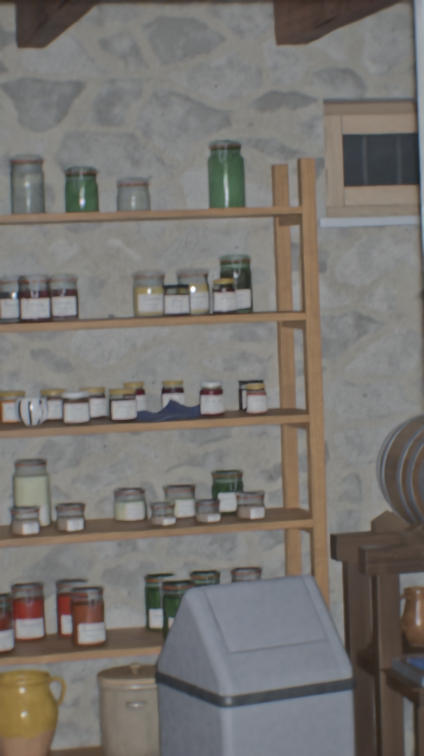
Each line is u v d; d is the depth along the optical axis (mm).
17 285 5888
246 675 4451
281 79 6040
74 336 5934
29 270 5894
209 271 5919
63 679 5976
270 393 6079
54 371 5925
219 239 6020
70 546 5961
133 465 5993
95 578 5983
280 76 6039
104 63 5915
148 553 6017
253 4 6009
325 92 6073
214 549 6063
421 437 5777
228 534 6071
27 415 5689
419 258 6167
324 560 5779
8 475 5909
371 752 6043
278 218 6002
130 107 5939
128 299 5966
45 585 5950
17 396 5904
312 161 5714
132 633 5898
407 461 5776
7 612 5639
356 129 6253
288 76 6045
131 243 5959
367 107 6280
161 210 5624
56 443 5937
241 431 6064
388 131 6277
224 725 4431
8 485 5910
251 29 6012
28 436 5568
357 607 6011
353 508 6157
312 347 5740
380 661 5720
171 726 4675
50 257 5906
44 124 5883
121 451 5983
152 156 5961
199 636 4510
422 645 5935
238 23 6002
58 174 5900
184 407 5863
